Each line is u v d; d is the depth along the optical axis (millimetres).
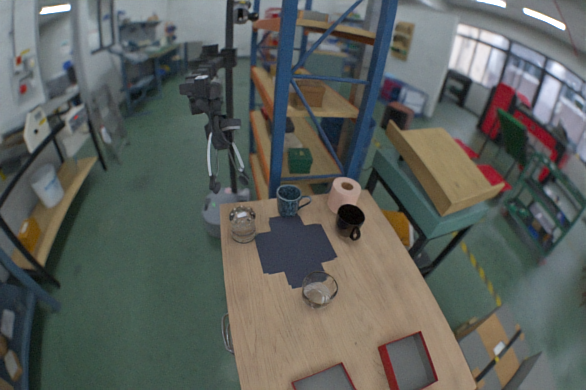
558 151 2155
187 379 774
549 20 1398
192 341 931
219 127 643
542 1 1096
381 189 2010
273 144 860
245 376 414
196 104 606
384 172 1067
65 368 551
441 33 2866
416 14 3242
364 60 916
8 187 554
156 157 2069
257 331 506
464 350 585
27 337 451
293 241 736
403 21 3621
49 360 524
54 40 2813
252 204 845
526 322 933
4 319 401
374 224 824
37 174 1073
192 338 943
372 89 787
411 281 643
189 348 900
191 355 874
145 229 1412
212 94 606
